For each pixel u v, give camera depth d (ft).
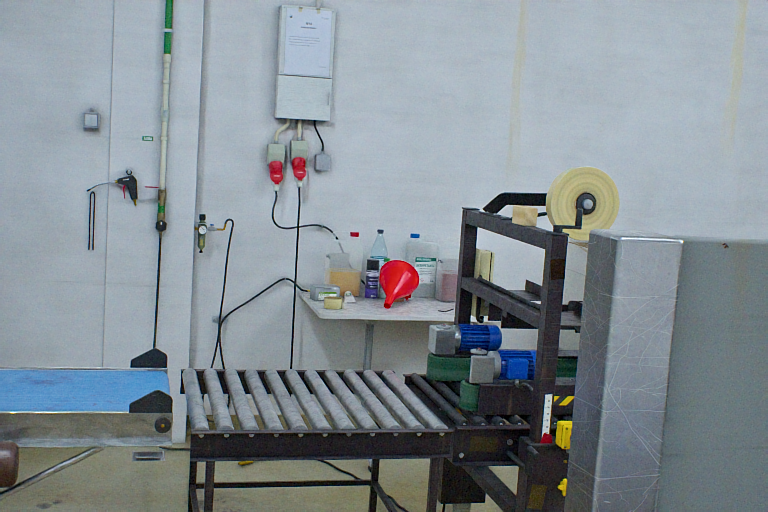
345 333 17.555
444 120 17.451
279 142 16.849
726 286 1.189
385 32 17.010
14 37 15.232
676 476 1.208
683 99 18.431
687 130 18.533
